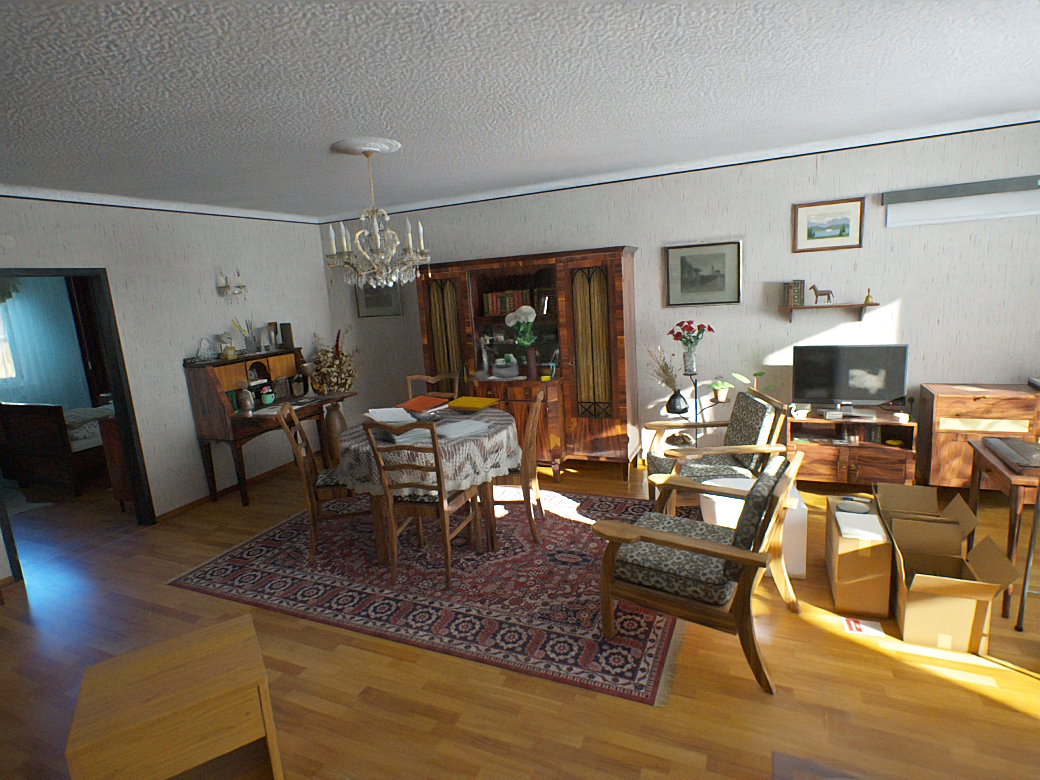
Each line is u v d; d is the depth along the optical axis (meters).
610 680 2.414
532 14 1.823
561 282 4.635
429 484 3.281
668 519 2.990
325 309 6.253
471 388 4.962
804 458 4.130
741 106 3.036
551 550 3.614
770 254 4.375
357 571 3.520
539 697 2.352
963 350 3.988
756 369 4.581
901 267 4.043
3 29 1.680
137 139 2.859
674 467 3.587
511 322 4.660
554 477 4.817
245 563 3.734
